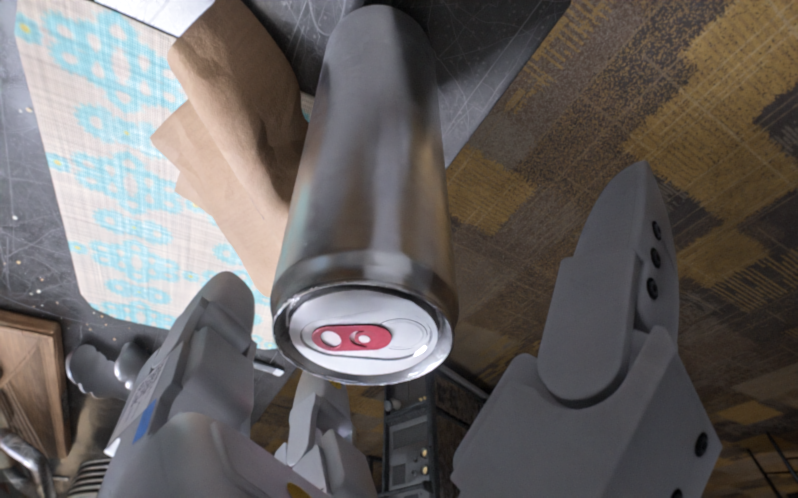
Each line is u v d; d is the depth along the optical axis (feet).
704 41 3.684
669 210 5.157
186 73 0.584
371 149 0.403
